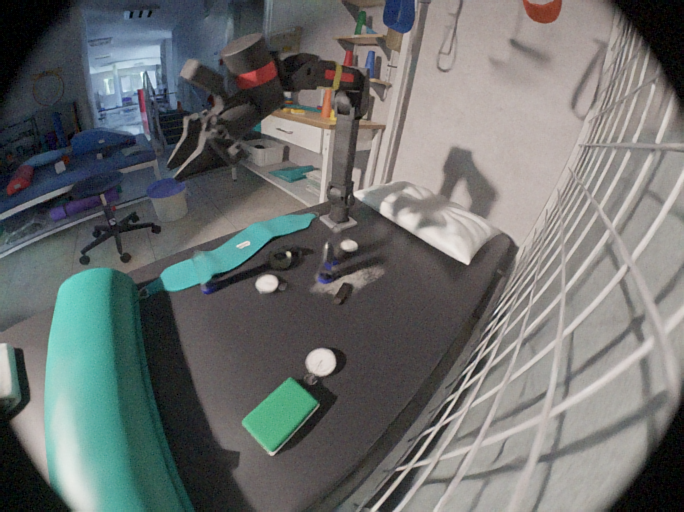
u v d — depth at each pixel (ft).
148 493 0.506
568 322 0.966
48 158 4.159
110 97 28.427
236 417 1.013
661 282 0.395
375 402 1.173
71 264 3.661
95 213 4.684
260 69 0.836
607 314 0.647
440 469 1.117
